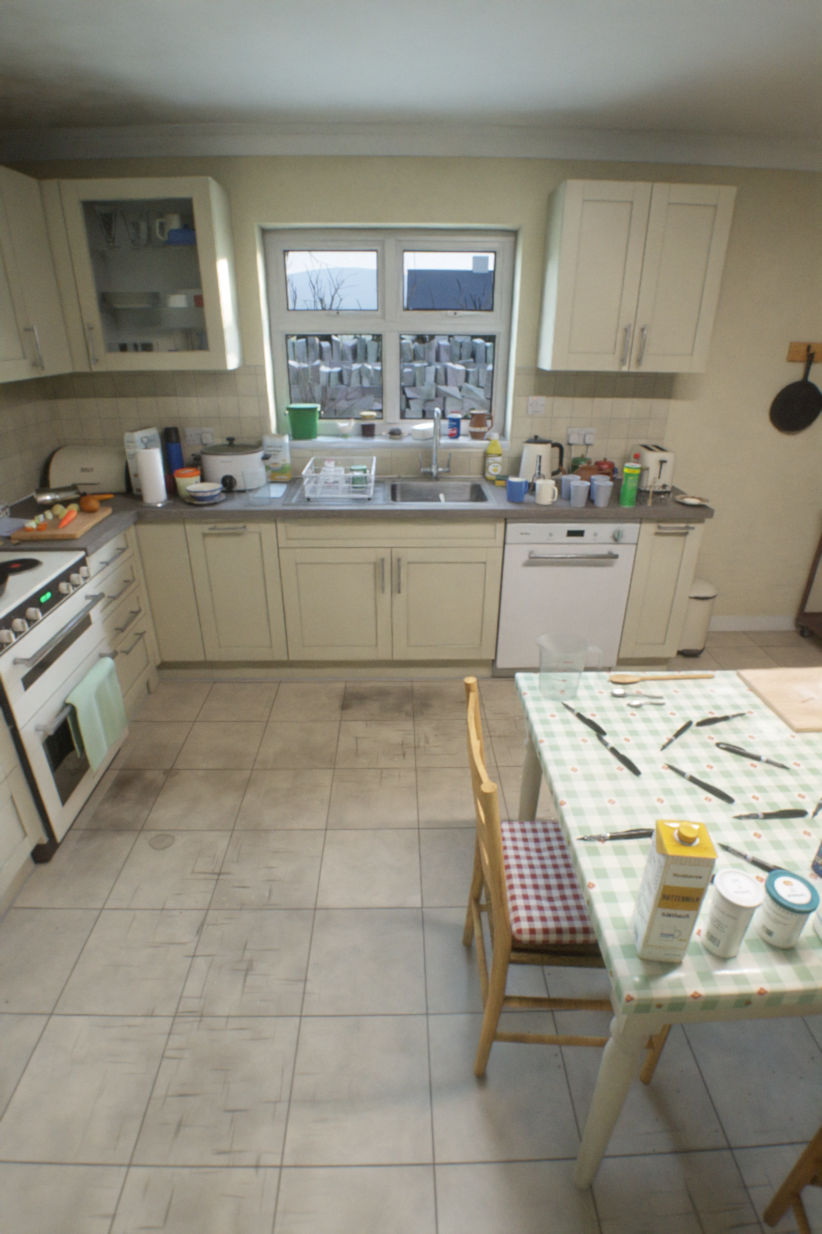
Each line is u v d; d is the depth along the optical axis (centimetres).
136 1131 130.1
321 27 160.7
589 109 221.8
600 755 133.7
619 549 270.8
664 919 85.2
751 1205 117.9
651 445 296.0
